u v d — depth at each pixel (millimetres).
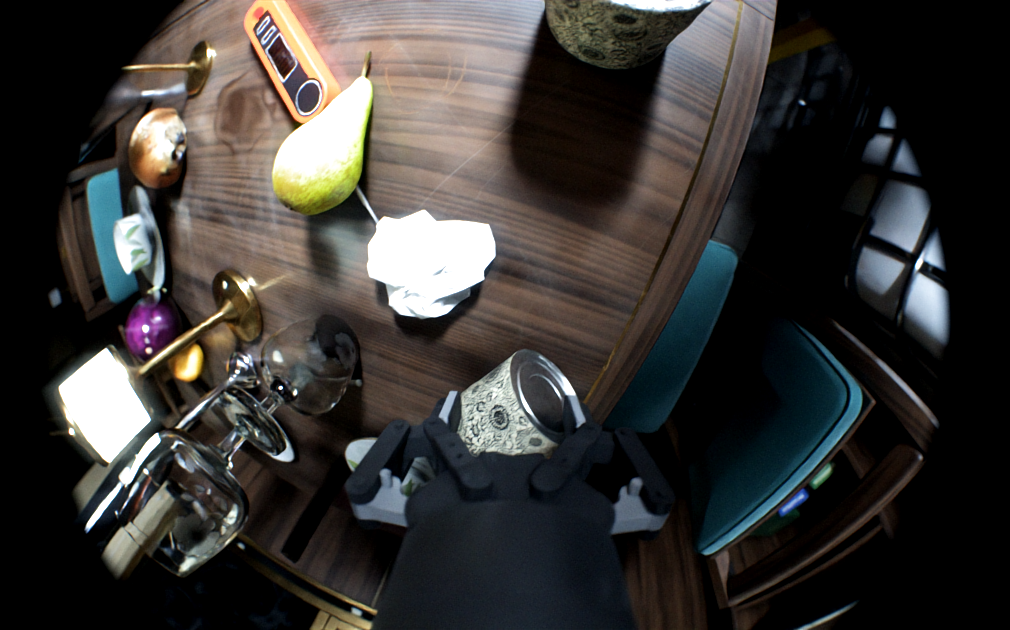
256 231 230
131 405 129
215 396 282
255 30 115
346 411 331
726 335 928
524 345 234
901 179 226
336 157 140
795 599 495
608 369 230
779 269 759
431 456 158
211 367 387
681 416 1149
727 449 358
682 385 539
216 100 163
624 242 180
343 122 141
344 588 694
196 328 225
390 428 150
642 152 150
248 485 852
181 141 179
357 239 216
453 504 103
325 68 145
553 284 205
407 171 183
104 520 90
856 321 640
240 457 926
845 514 141
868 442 485
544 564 55
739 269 399
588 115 146
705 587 851
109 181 266
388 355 269
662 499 98
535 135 159
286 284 254
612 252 185
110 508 102
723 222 751
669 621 730
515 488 112
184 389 502
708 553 311
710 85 115
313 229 218
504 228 192
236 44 132
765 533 748
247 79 152
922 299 201
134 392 133
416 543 68
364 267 227
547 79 139
